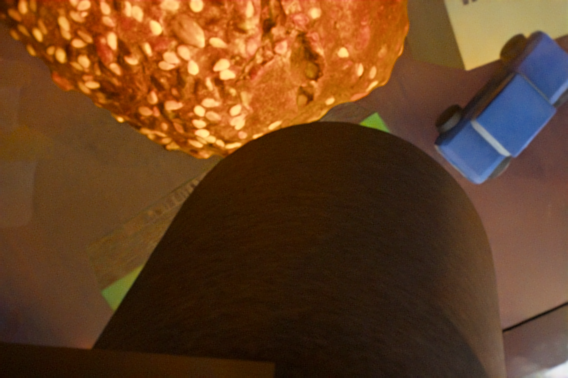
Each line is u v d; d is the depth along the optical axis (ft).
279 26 1.192
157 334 0.382
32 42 1.218
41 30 1.194
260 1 1.179
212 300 0.400
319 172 0.592
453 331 0.444
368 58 1.269
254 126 1.237
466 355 0.433
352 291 0.418
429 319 0.431
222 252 0.463
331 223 0.497
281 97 1.231
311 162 0.615
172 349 0.364
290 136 0.699
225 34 1.174
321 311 0.388
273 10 1.188
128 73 1.195
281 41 1.194
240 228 0.495
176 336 0.373
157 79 1.192
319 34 1.207
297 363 0.351
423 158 0.714
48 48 1.206
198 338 0.367
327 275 0.427
